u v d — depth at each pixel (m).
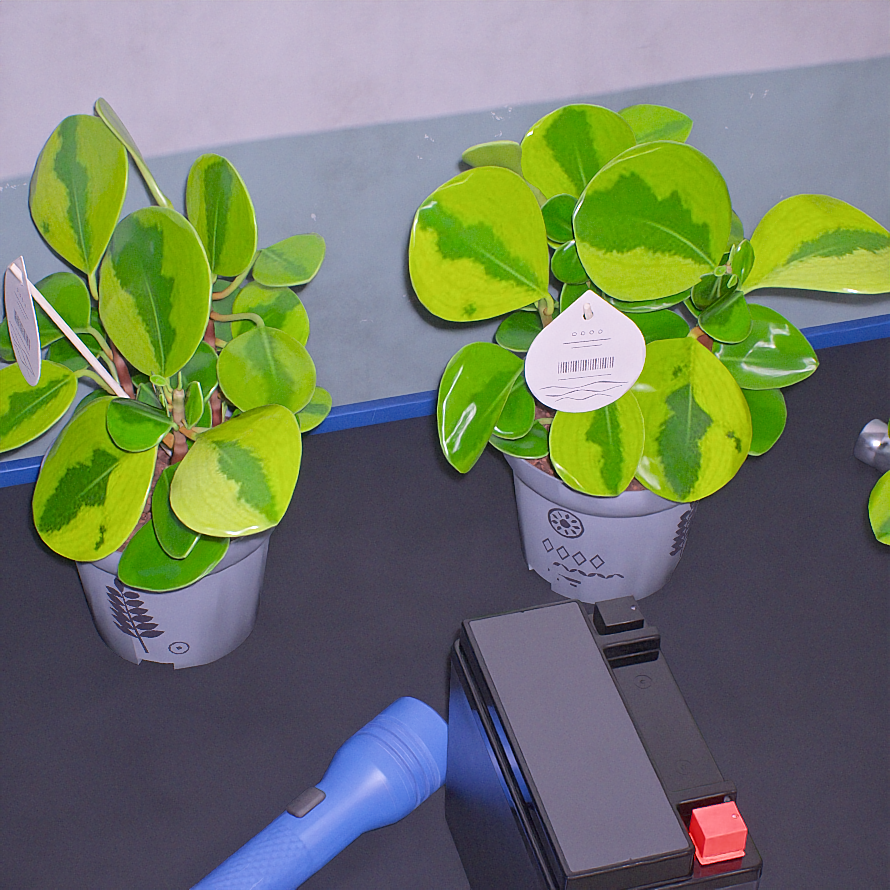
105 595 1.101
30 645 1.141
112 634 1.125
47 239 1.086
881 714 1.122
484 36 1.145
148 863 1.041
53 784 1.074
